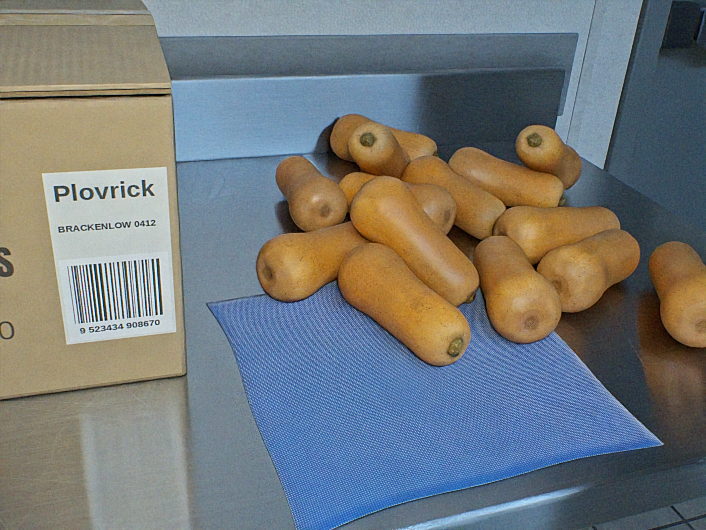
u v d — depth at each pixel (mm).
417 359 585
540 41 1038
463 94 998
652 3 1063
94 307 501
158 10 859
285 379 552
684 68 1282
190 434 496
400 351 593
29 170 446
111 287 498
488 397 550
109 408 514
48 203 459
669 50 1254
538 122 1059
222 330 604
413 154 896
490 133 1041
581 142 1152
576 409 543
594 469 492
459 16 987
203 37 885
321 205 732
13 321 488
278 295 624
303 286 617
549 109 1055
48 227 466
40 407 510
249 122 916
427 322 558
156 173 470
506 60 1034
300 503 448
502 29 1017
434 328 554
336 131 919
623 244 690
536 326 589
